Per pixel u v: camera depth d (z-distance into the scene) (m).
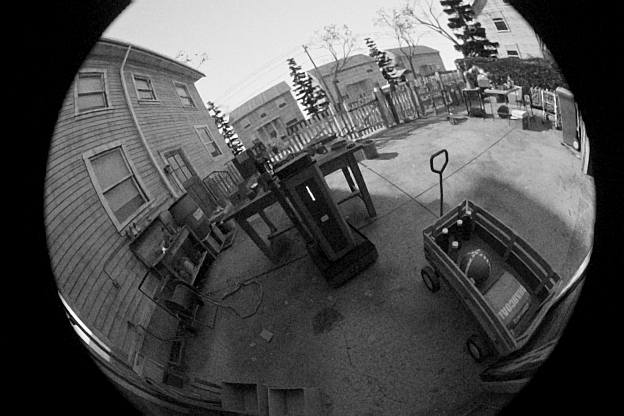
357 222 1.933
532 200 0.758
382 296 1.107
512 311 0.312
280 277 1.744
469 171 1.602
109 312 0.575
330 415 0.463
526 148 1.144
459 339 0.557
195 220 2.603
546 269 0.225
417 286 1.026
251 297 1.647
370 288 1.212
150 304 1.319
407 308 0.934
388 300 1.057
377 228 1.710
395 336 0.812
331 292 1.341
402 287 1.082
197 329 1.433
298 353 0.958
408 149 2.828
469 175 1.556
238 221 1.638
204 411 0.425
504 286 0.435
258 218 3.325
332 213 1.112
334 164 1.562
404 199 1.854
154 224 2.054
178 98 3.850
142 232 1.731
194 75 4.745
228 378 0.821
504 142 1.540
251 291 1.728
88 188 0.780
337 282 1.296
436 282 0.831
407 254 1.292
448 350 0.546
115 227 1.239
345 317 1.095
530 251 0.355
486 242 0.738
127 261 1.274
